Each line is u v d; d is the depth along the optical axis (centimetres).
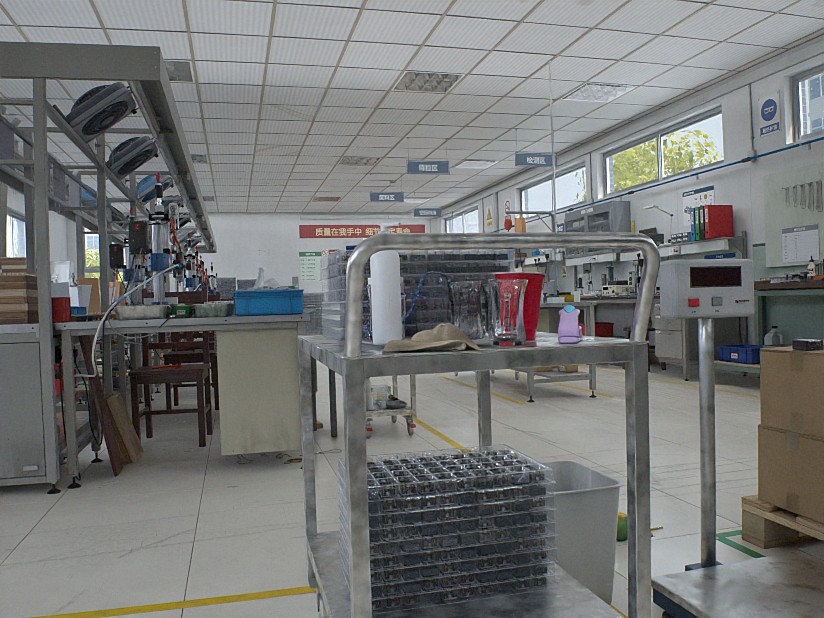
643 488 110.6
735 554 201.2
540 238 98.9
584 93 688.1
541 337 129.5
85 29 482.4
